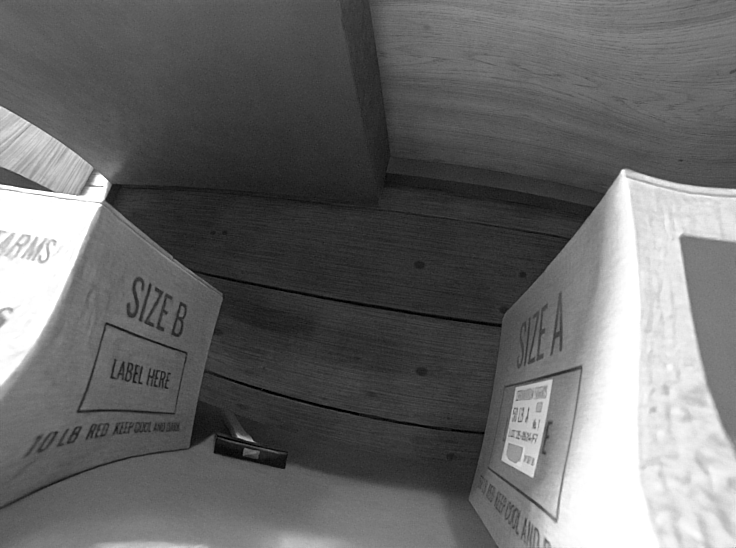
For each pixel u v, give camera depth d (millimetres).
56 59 520
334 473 436
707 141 552
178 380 319
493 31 496
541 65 530
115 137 737
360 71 528
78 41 473
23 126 930
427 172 876
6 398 158
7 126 904
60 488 186
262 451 386
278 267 908
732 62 441
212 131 684
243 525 195
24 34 492
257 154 744
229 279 931
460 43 542
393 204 940
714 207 149
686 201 152
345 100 553
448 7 474
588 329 189
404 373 781
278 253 922
